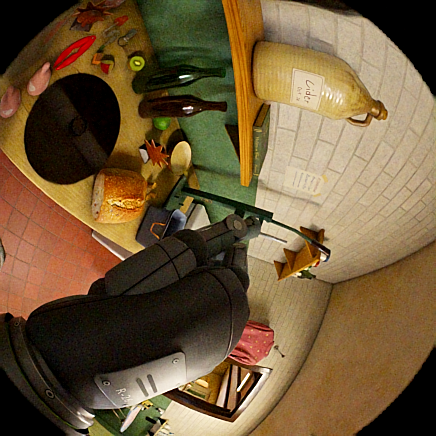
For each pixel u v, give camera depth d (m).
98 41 0.148
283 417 0.661
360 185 0.459
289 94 0.224
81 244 1.066
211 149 0.726
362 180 0.435
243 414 0.975
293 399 0.827
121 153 0.447
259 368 1.312
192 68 0.378
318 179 0.574
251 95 0.262
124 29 0.173
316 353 1.126
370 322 0.637
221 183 0.939
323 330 1.283
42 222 0.684
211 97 0.473
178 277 0.071
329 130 0.375
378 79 0.118
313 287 1.643
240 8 0.082
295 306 1.594
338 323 1.080
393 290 0.535
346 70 0.118
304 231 0.915
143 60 0.293
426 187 0.185
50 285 0.779
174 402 1.163
